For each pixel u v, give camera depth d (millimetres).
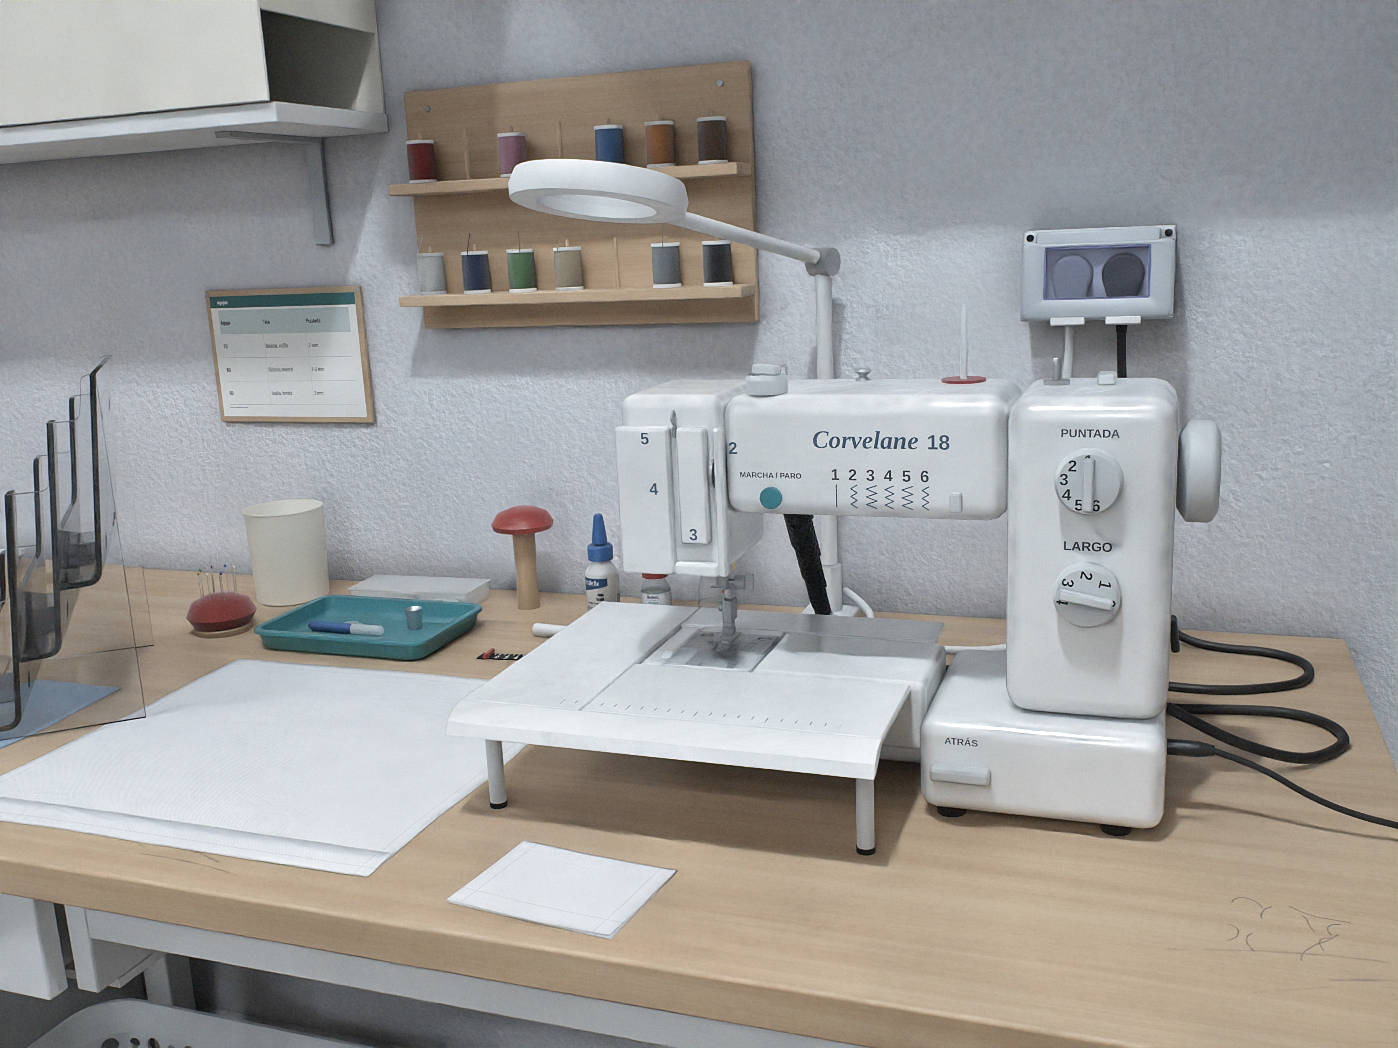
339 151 1476
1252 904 765
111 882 869
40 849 911
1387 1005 663
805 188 1302
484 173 1405
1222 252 1183
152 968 1783
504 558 1522
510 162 1348
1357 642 1218
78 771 1044
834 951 736
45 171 1628
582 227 1380
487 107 1386
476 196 1414
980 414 847
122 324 1640
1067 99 1199
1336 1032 644
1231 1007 668
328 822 931
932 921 763
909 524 1343
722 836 882
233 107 1280
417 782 992
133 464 1686
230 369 1590
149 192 1580
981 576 1329
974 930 751
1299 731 1010
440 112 1407
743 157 1303
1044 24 1192
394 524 1565
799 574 1398
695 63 1312
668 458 926
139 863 883
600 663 980
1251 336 1191
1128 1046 643
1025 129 1218
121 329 1643
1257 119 1149
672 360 1393
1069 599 821
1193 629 1268
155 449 1667
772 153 1306
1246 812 880
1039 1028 659
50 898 893
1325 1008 663
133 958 974
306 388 1558
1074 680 852
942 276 1275
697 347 1380
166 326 1617
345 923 804
